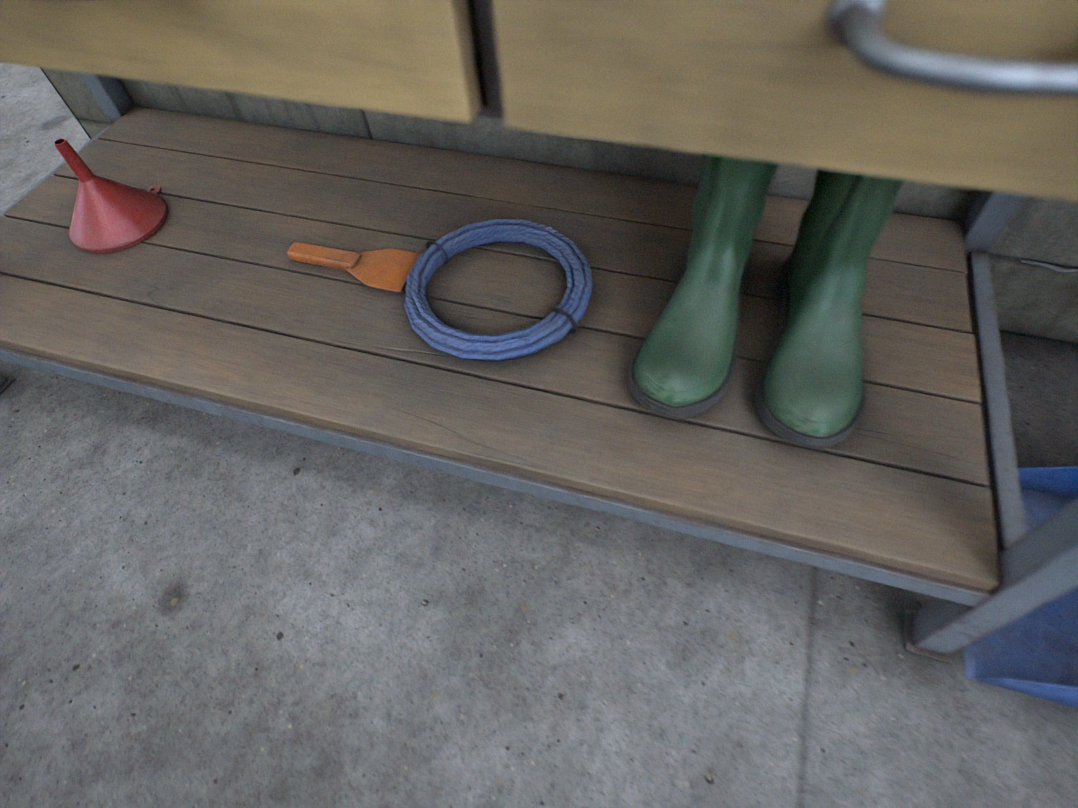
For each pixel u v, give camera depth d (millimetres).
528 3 287
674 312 702
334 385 746
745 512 628
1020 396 932
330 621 785
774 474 651
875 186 581
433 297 826
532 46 302
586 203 922
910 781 660
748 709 707
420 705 724
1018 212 839
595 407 710
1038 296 930
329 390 742
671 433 686
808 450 666
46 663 771
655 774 674
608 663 742
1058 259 875
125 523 877
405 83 339
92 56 387
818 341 667
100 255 903
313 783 684
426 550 834
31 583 832
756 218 677
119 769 700
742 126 304
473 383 738
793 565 800
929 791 654
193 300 841
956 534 605
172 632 786
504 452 681
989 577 580
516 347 740
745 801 657
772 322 772
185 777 693
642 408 707
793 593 779
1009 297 945
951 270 813
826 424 632
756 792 661
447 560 824
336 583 813
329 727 715
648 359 687
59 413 995
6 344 821
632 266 840
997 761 667
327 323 805
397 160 1007
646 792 665
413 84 338
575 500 683
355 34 324
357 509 873
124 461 937
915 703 702
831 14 254
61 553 855
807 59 272
